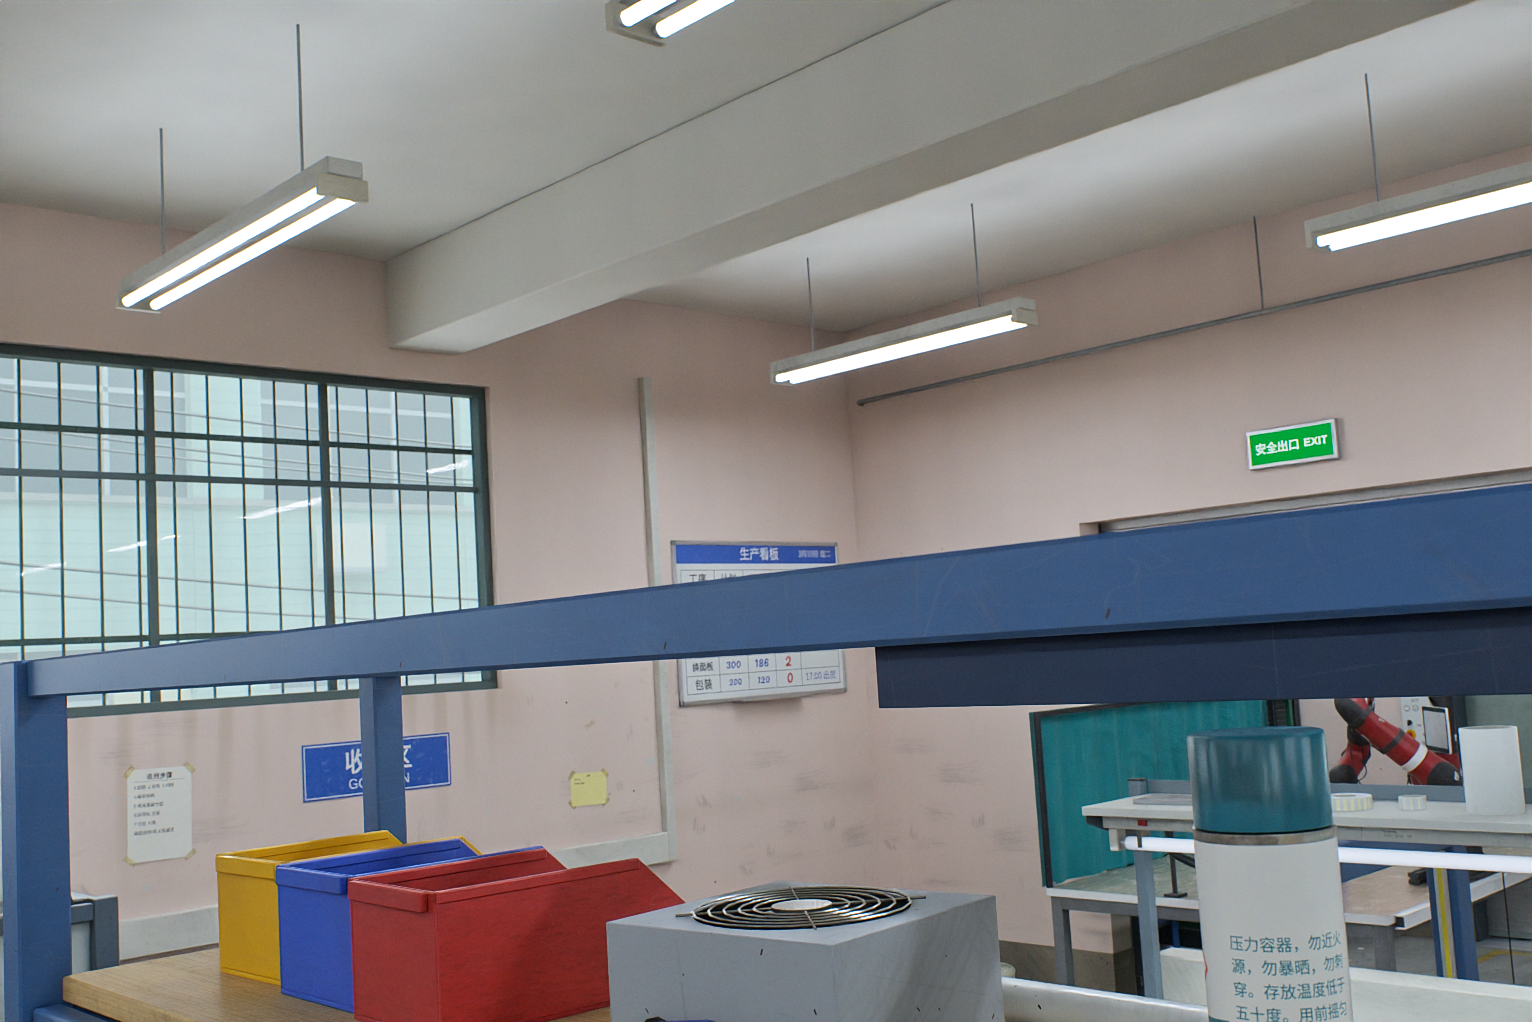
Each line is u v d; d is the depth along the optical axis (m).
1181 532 0.431
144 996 1.068
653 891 0.984
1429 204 4.148
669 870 6.265
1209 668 0.791
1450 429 5.234
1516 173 3.957
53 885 1.164
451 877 1.010
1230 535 0.420
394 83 3.954
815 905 0.767
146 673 0.991
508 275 5.022
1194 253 5.982
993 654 0.896
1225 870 0.559
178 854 4.857
